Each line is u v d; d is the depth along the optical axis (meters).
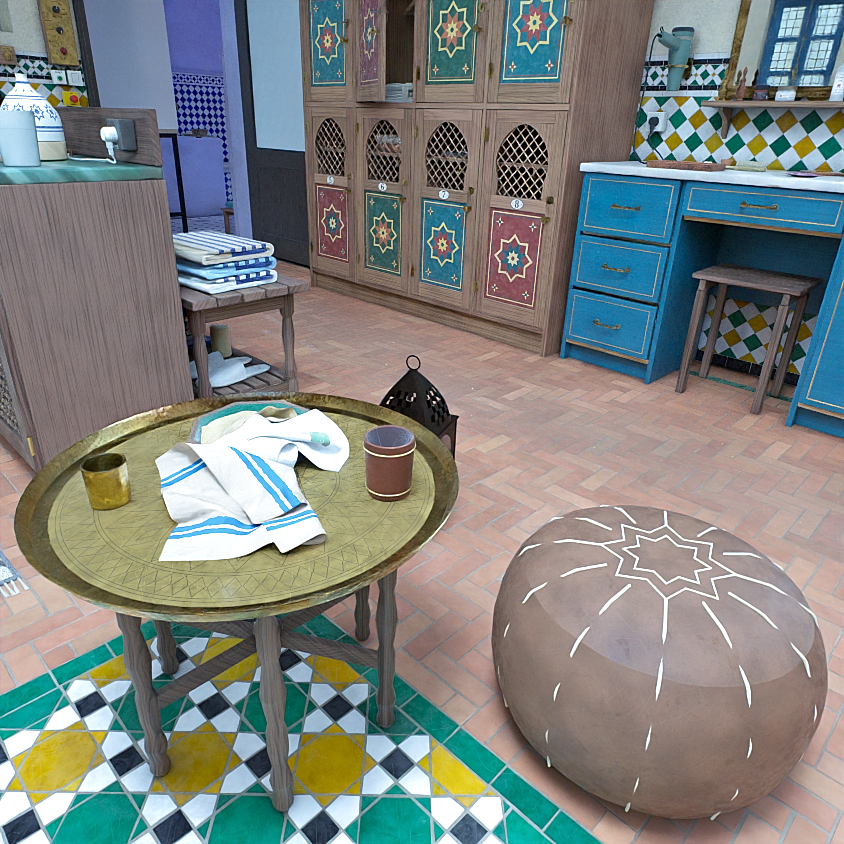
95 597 0.702
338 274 3.653
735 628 0.869
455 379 2.537
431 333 3.083
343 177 3.389
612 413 2.283
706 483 1.848
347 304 3.518
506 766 1.012
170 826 0.909
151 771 0.968
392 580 0.932
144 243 1.620
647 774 0.844
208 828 0.910
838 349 2.038
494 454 1.970
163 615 0.664
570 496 1.759
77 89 3.620
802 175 2.103
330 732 1.057
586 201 2.496
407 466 0.884
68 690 1.117
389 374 2.564
